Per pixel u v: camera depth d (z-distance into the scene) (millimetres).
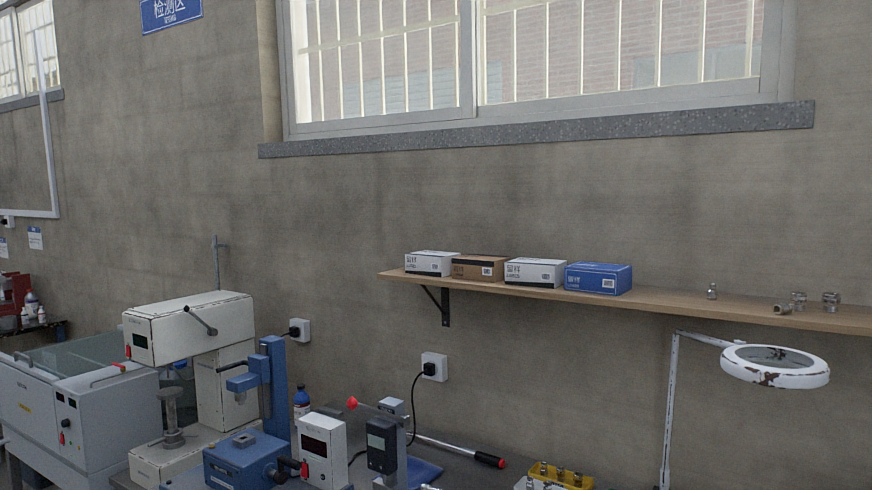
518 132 1583
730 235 1309
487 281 1522
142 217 2849
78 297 3400
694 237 1355
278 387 1585
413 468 1607
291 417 2341
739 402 1340
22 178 3678
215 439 2090
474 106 1792
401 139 1826
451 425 1855
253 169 2291
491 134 1633
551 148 1538
